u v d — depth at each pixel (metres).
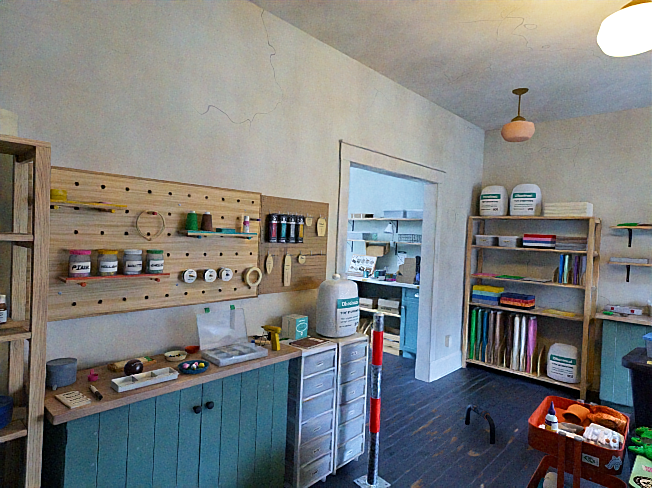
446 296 4.424
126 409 1.578
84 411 1.424
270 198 2.524
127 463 1.592
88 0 1.772
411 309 4.857
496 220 4.858
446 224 4.343
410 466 2.655
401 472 2.584
